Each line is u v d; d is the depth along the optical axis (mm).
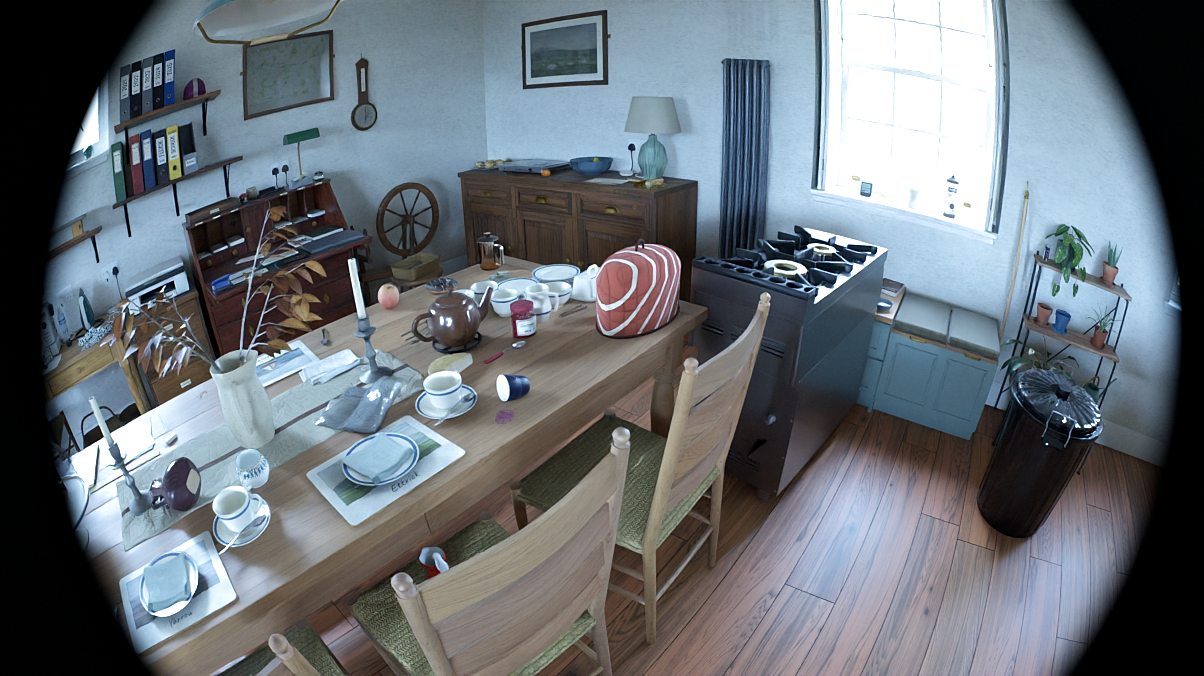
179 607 532
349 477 903
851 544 1653
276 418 1095
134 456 873
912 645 1208
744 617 1429
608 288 1402
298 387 1226
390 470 929
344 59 2807
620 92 3149
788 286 1465
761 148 2615
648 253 1475
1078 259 1599
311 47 2562
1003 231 2028
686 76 2833
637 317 1446
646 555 1184
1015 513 1467
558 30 3211
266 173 2654
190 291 2079
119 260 1907
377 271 3298
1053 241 1840
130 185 1844
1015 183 1890
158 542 664
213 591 604
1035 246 1924
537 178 3190
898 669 1141
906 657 1173
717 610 1464
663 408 1725
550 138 3649
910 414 2285
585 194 3031
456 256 4176
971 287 2252
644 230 2881
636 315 1442
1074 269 1691
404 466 947
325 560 737
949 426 2158
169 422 1034
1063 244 1689
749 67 2464
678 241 3052
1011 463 1485
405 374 1292
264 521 771
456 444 1044
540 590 690
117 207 1664
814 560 1611
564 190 3117
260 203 2526
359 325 1202
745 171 2728
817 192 2624
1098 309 1740
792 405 1611
